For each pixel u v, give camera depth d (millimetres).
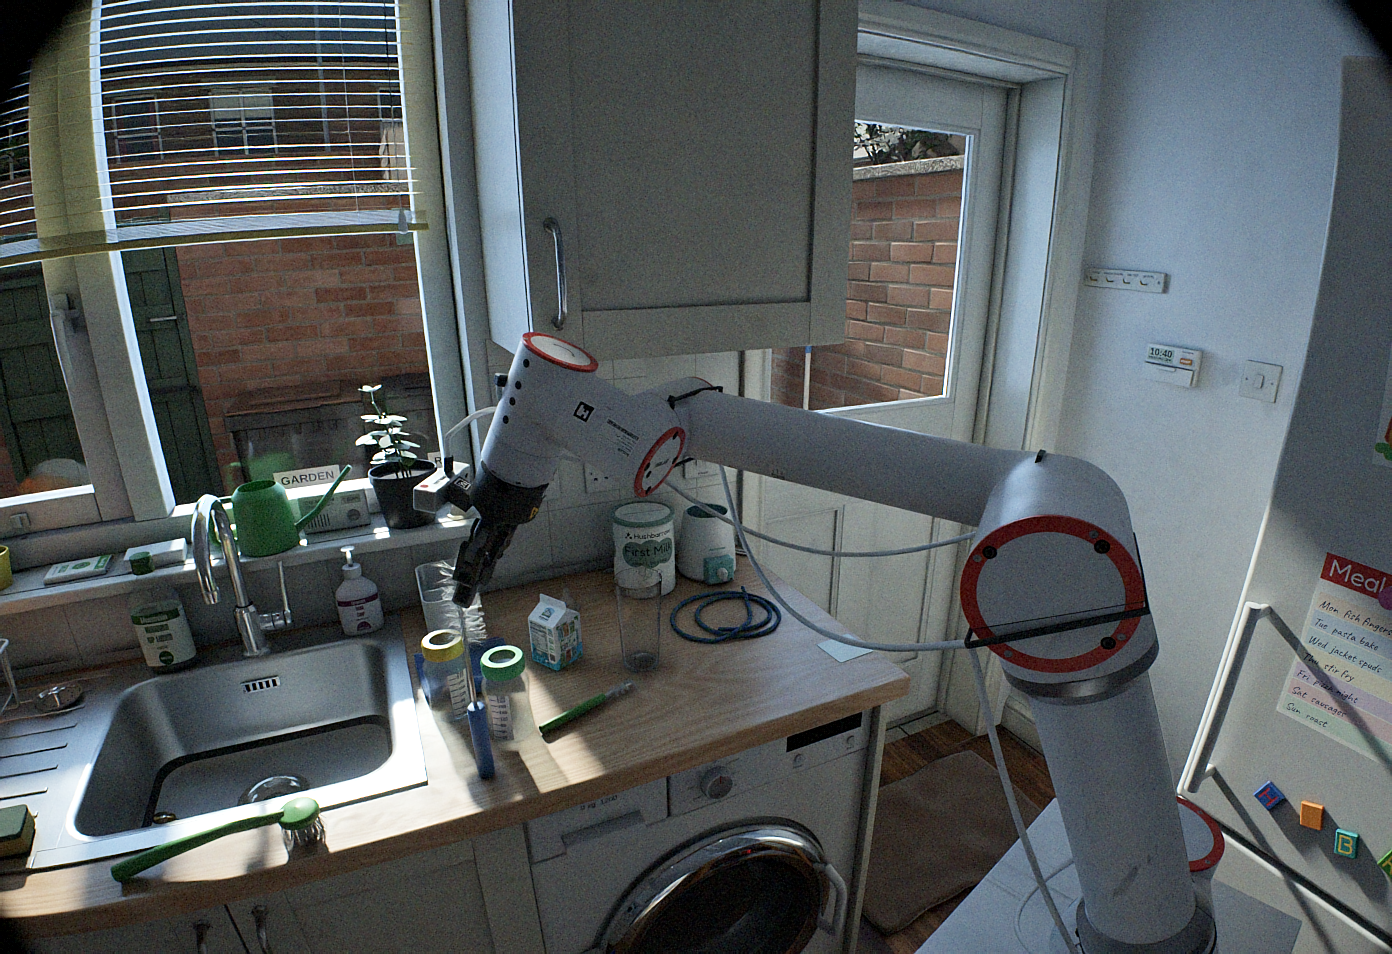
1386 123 703
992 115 1794
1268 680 977
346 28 1043
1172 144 1571
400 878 882
